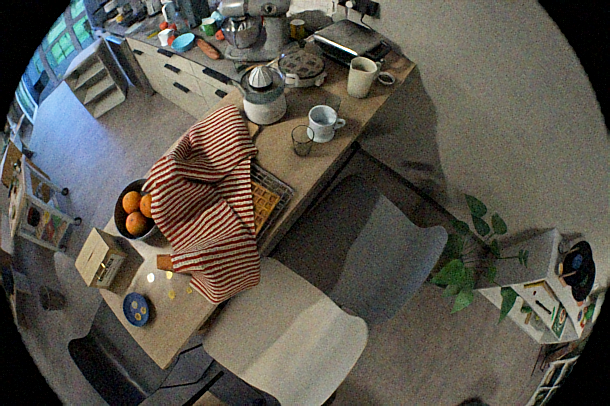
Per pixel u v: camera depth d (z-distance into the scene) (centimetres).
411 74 106.2
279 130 82.2
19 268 138.8
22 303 121.3
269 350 83.2
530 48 46.6
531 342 138.4
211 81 119.5
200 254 55.2
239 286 68.4
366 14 86.9
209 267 56.3
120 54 156.9
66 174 185.4
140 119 205.9
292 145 80.3
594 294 64.9
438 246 77.5
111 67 175.7
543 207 96.8
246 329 85.3
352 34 86.3
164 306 62.4
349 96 88.4
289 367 80.1
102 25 155.5
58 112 222.6
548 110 60.1
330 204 102.2
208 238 64.2
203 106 158.6
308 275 91.1
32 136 212.2
